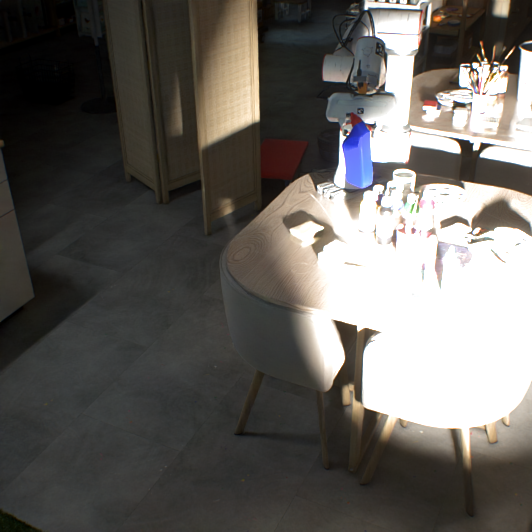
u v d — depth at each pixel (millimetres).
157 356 3080
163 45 3890
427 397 2053
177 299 3451
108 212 4253
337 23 8270
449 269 2041
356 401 2315
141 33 3792
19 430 2708
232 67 3669
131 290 3526
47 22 7904
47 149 5121
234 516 2353
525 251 2289
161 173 4226
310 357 2190
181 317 3324
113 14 3990
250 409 2626
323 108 5760
